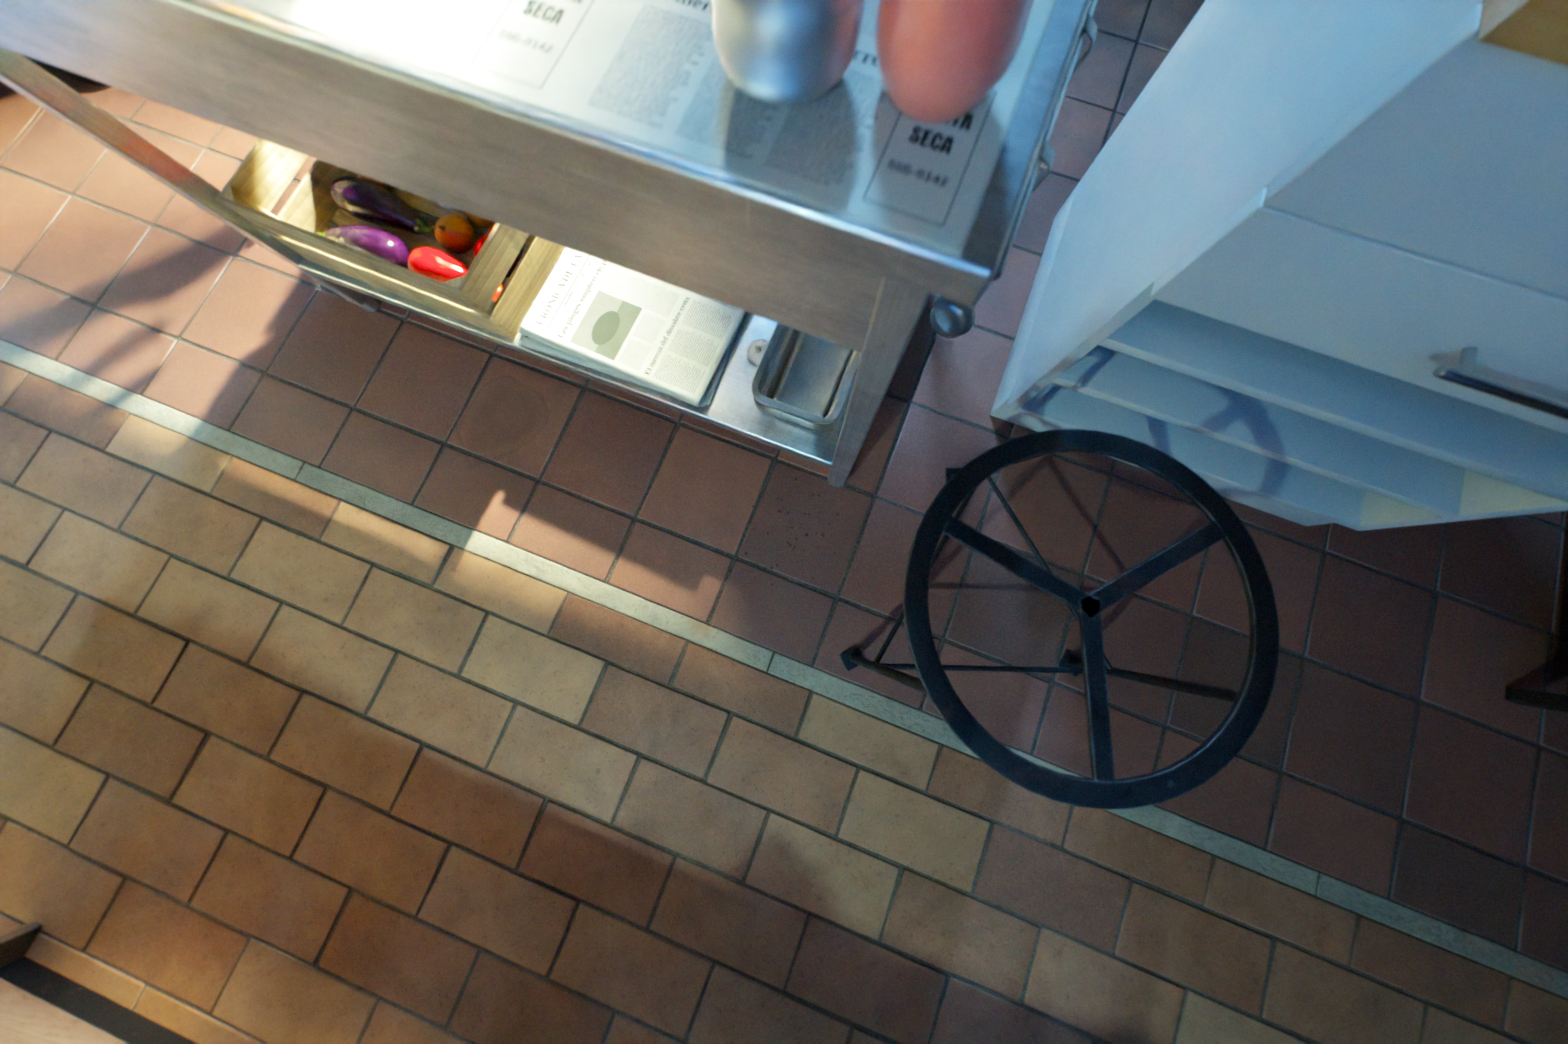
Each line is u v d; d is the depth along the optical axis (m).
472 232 1.043
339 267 1.023
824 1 0.266
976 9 0.252
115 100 1.385
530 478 1.186
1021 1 0.256
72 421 1.212
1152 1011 0.982
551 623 1.122
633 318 1.007
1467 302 0.496
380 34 0.340
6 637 1.119
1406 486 0.878
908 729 1.080
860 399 0.626
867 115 0.327
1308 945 1.003
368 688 1.097
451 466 1.189
